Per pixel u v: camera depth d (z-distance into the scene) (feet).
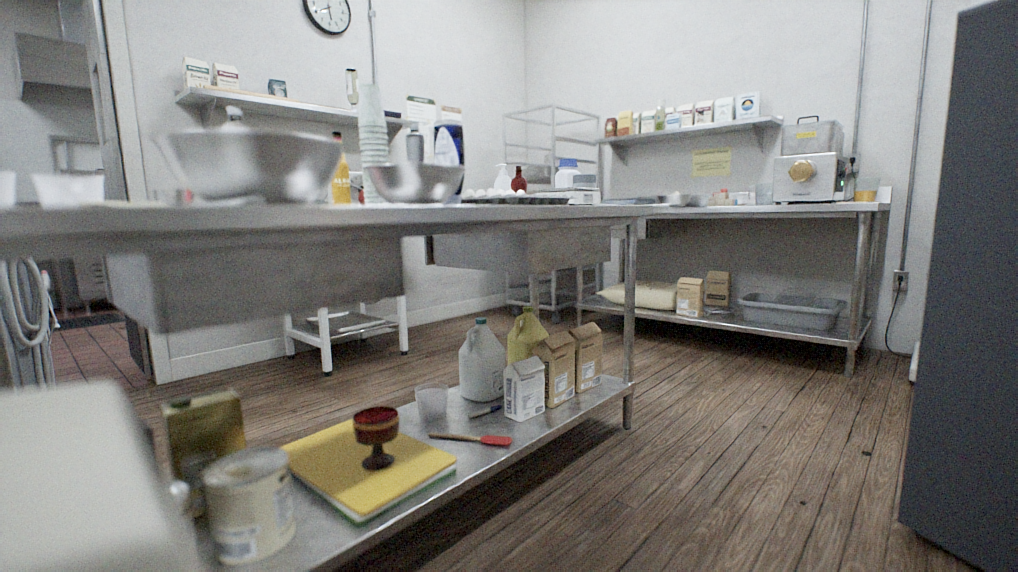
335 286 3.147
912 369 7.542
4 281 5.502
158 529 0.873
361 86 4.173
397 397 7.611
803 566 3.817
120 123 7.674
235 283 2.692
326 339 8.563
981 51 3.379
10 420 1.186
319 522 3.492
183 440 3.458
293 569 3.023
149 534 0.858
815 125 8.725
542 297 15.567
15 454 1.018
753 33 10.423
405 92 11.679
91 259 14.814
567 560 3.953
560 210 4.485
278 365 9.387
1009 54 3.234
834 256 9.948
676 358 9.331
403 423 5.149
